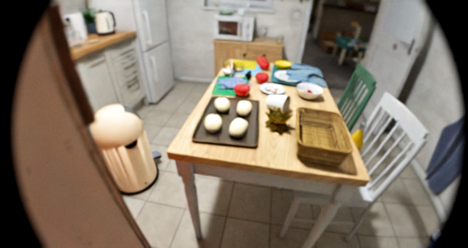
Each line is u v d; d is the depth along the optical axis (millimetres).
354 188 715
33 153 251
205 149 753
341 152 642
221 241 1202
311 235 986
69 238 339
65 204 319
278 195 1496
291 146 789
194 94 2804
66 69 271
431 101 1610
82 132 314
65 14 1641
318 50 5303
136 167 1331
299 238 1230
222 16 2221
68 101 279
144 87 2344
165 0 2529
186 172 814
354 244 1191
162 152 1821
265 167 698
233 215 1349
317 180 695
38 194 269
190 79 3154
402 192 1528
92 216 378
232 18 2211
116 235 453
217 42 2382
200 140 769
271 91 1187
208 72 3051
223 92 1153
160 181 1553
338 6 5440
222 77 1340
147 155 1400
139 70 2194
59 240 319
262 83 1293
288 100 1003
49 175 281
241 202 1434
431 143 1568
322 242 1207
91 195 363
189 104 2566
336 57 4841
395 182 1618
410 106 1915
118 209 436
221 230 1259
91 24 1855
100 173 371
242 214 1358
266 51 2352
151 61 2242
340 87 3259
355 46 3857
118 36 1719
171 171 1642
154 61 2200
